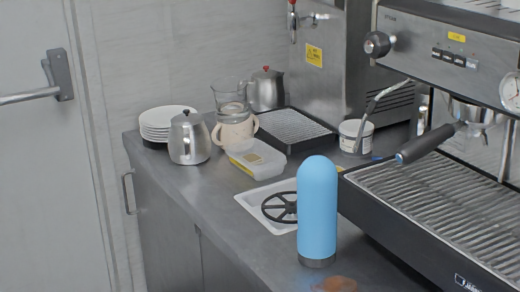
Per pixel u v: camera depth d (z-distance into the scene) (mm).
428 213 1056
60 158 1778
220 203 1362
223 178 1467
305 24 1575
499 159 1136
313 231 1103
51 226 1837
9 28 1593
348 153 1537
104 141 1752
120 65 1704
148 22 1701
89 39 1633
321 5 1551
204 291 1461
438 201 1096
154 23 1710
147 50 1727
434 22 991
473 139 1180
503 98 902
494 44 898
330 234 1114
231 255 1217
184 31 1761
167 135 1626
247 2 1825
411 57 1056
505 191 1115
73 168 1808
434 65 1013
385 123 1663
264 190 1408
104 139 1750
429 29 1004
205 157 1543
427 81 1038
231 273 1270
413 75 1063
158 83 1777
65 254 1890
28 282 1863
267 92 1797
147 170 1600
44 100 1699
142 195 1743
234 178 1465
